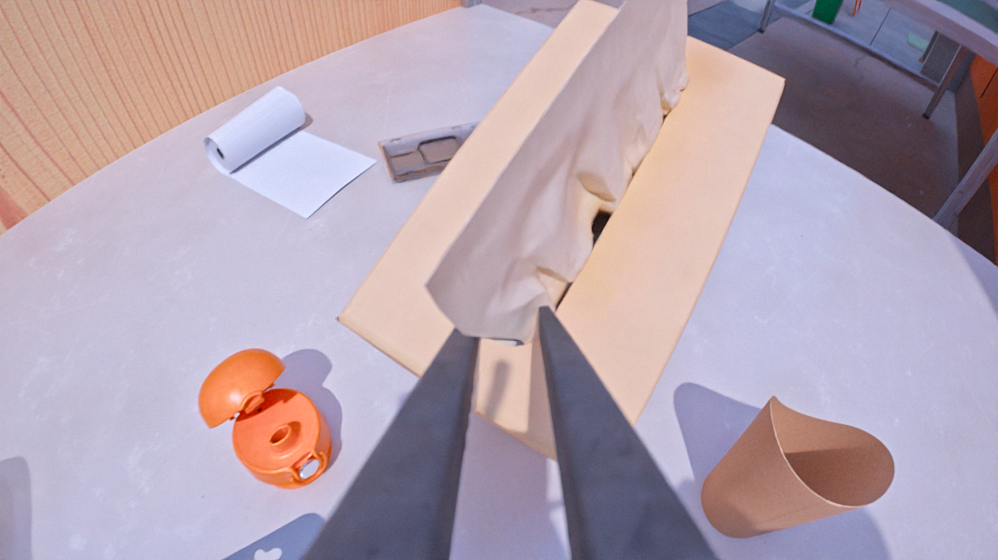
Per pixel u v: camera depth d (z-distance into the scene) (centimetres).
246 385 24.7
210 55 55.9
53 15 37.4
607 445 8.6
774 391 35.6
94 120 48.0
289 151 53.4
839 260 45.5
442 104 60.4
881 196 53.8
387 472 7.9
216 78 58.5
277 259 42.8
